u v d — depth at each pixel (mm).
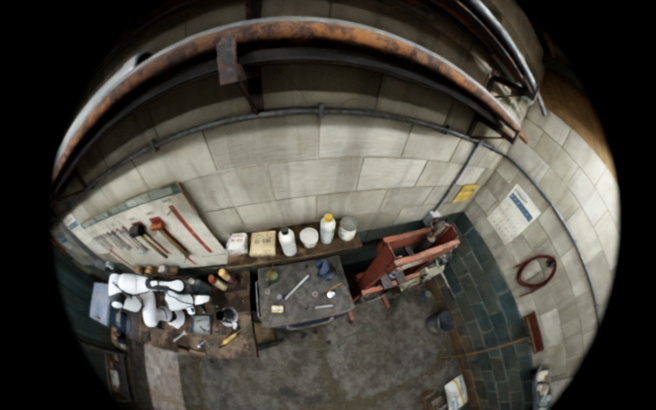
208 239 720
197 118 329
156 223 490
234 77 151
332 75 363
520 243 803
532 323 506
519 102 422
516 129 355
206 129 369
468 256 1416
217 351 710
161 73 91
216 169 494
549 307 399
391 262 757
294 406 992
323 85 384
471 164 848
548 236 524
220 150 446
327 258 1254
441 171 837
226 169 515
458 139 657
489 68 303
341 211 904
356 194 824
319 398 1097
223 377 1040
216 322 844
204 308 866
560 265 382
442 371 1257
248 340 821
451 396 919
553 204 465
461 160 795
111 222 329
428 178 862
